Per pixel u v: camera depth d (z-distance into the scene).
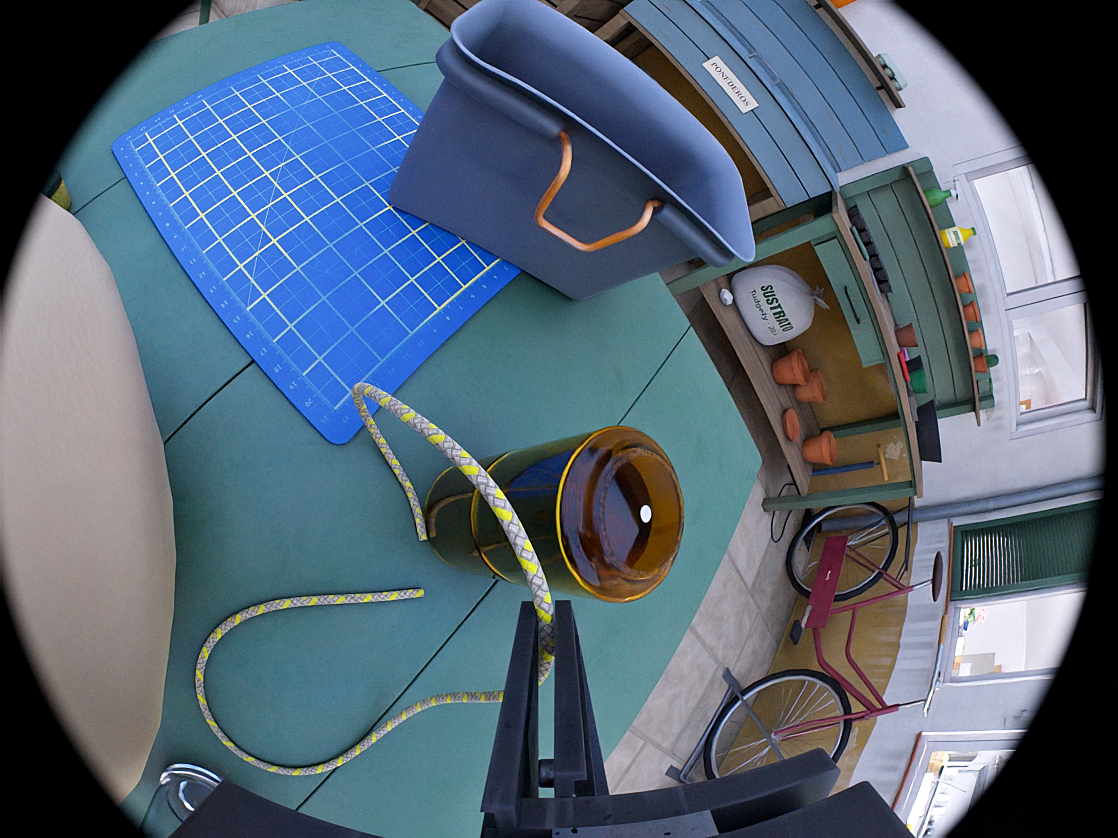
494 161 0.195
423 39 0.275
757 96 0.902
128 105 0.110
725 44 0.811
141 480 0.060
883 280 1.157
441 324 0.254
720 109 1.014
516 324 0.291
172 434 0.157
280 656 0.172
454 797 0.206
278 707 0.163
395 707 0.202
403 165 0.205
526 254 0.273
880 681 1.335
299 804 0.148
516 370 0.285
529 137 0.173
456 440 0.253
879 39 0.598
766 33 0.880
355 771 0.177
